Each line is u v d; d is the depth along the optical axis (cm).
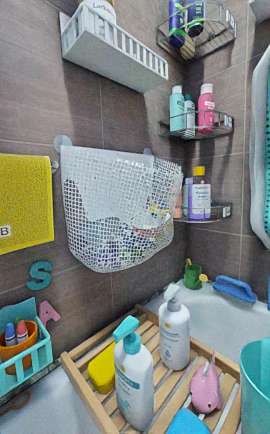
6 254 37.8
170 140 74.5
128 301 63.6
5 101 36.0
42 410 38.6
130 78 51.3
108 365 41.4
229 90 67.4
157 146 69.1
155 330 54.6
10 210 31.6
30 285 40.6
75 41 37.4
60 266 46.0
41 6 39.3
